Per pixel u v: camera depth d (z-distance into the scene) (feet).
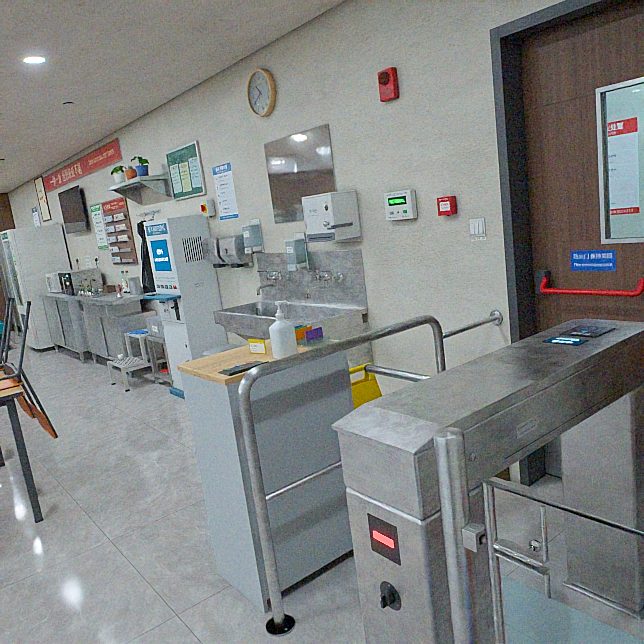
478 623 3.960
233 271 15.607
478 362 5.506
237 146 14.101
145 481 11.594
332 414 7.693
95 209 23.282
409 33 9.362
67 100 14.874
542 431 4.896
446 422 4.150
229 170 14.622
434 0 8.862
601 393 5.492
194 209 16.601
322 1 10.226
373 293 11.404
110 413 16.434
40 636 7.368
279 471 7.224
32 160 24.105
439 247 9.843
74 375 21.783
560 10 7.431
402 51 9.552
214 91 14.376
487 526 3.635
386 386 11.708
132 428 14.902
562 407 5.069
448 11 8.713
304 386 7.371
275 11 10.418
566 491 6.775
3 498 11.665
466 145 8.980
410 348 10.927
